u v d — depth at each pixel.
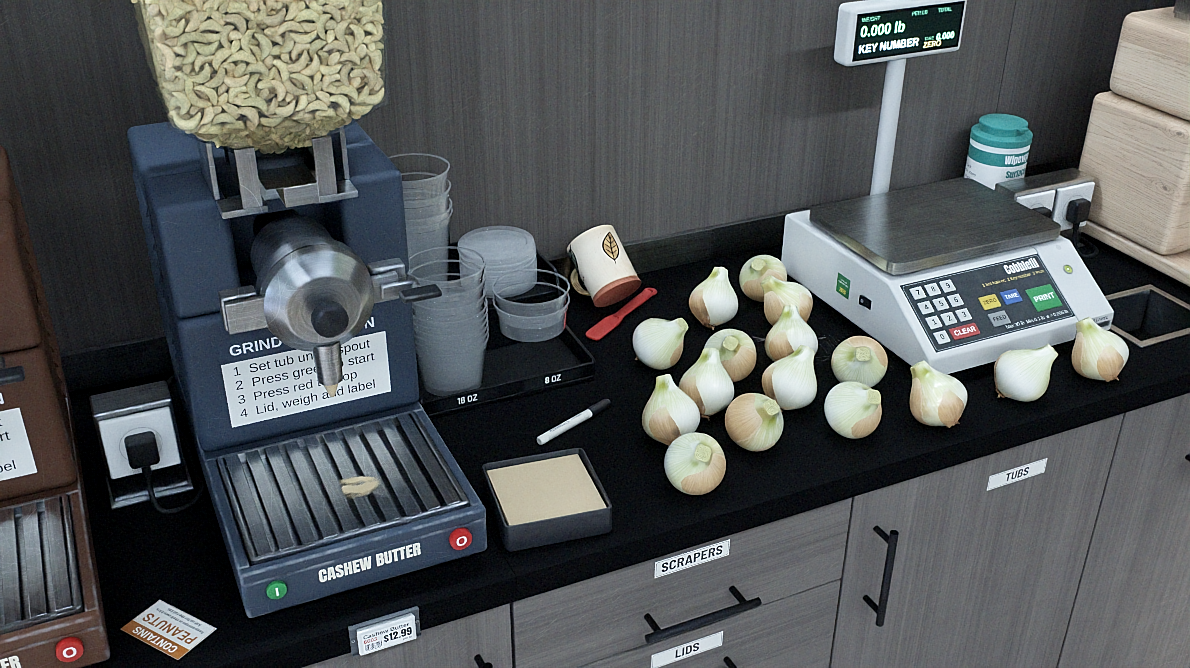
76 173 1.612
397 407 1.548
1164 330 2.031
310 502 1.373
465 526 1.370
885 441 1.638
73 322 1.703
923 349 1.741
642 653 1.581
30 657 1.202
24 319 1.286
